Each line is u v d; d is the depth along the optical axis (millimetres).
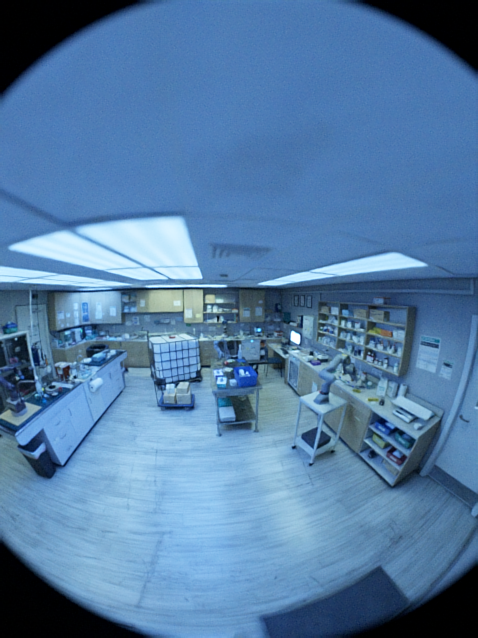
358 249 1087
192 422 2951
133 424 2610
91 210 489
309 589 406
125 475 1537
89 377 2342
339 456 2065
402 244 803
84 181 316
